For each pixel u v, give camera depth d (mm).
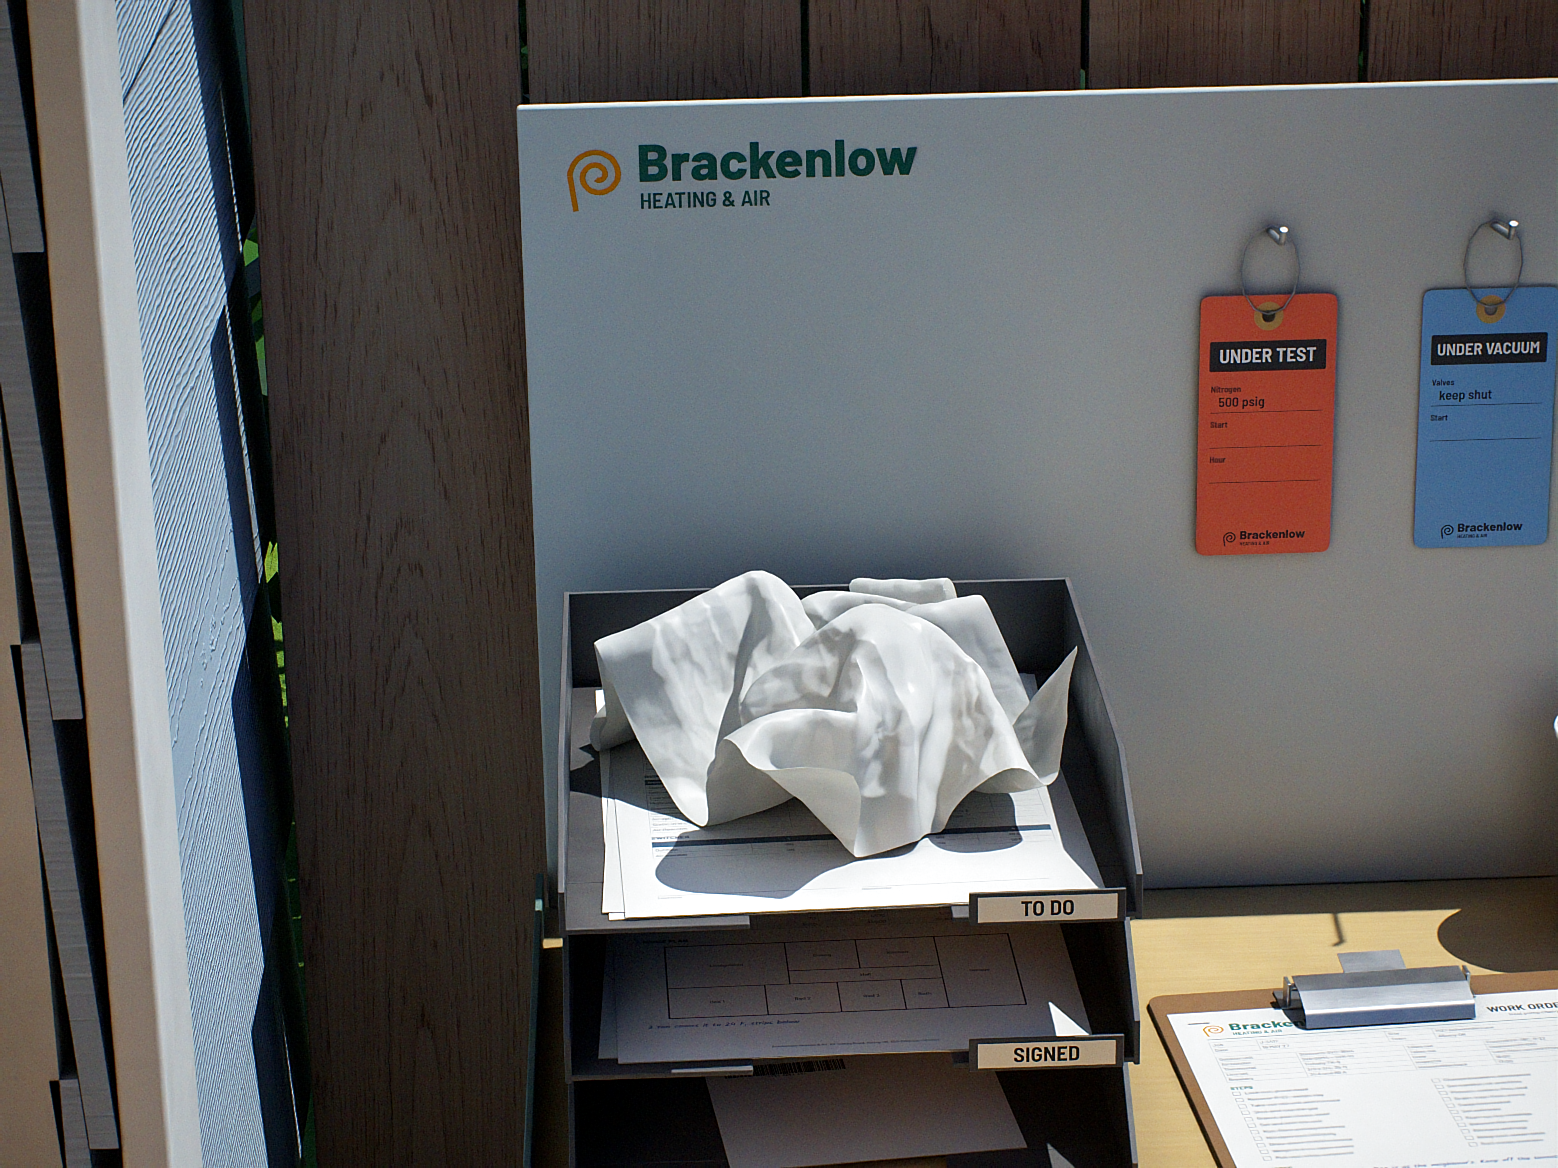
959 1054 1779
